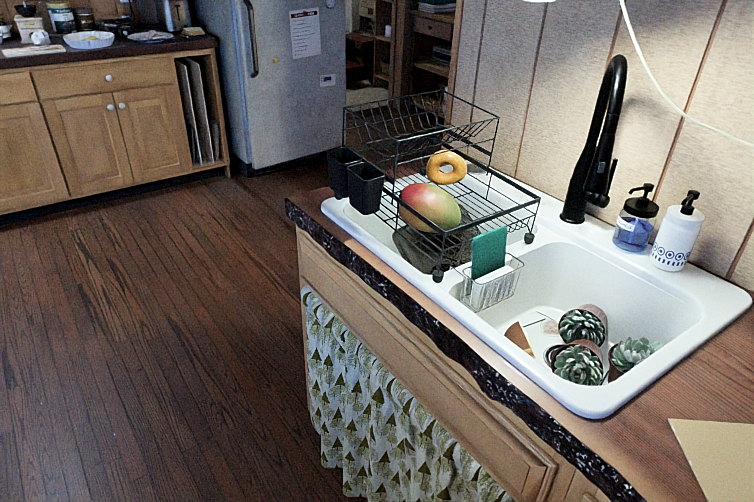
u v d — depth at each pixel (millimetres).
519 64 1402
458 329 961
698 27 1029
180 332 2299
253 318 2393
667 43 1084
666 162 1164
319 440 1852
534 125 1422
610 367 1097
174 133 3240
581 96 1281
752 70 977
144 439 1833
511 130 1492
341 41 3455
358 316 1222
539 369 865
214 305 2462
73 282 2578
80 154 2986
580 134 1314
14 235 2922
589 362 1032
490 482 997
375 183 1124
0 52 2676
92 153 3020
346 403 1413
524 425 869
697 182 1117
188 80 3199
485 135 1581
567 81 1300
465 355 936
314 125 3607
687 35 1049
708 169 1091
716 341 955
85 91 2855
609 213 1313
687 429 781
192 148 3429
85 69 2807
